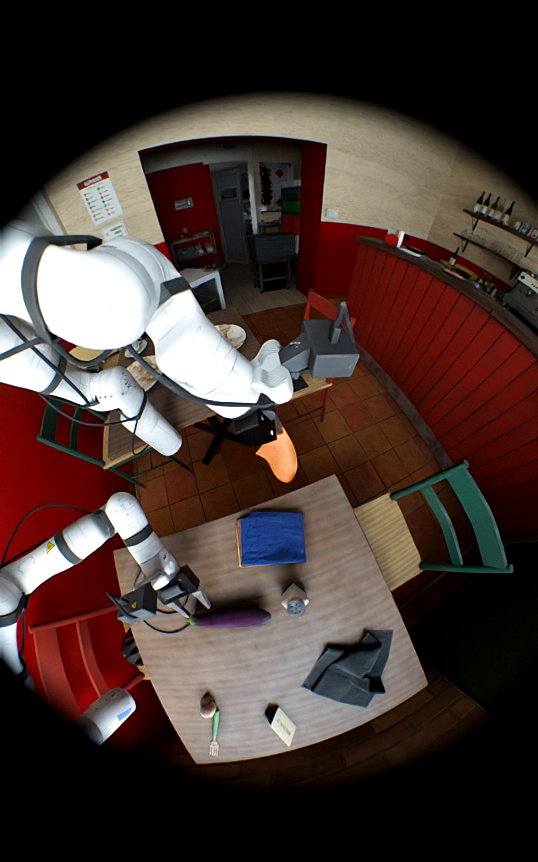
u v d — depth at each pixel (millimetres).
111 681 325
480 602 541
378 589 398
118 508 288
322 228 1491
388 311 1223
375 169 890
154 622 349
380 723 255
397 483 1268
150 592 234
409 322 1101
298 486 1274
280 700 266
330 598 396
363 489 1257
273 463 498
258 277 2401
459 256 1484
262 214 2567
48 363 135
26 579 144
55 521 510
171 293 112
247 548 439
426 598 839
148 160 960
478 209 839
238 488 1269
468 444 1007
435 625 604
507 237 826
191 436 1443
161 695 245
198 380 165
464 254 1408
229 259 3261
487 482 914
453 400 1027
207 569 427
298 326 2081
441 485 1246
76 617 347
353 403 1575
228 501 1230
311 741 195
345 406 1560
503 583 530
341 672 298
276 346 210
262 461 1353
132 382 349
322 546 455
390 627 348
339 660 306
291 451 424
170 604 323
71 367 229
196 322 140
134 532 303
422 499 1208
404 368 1340
